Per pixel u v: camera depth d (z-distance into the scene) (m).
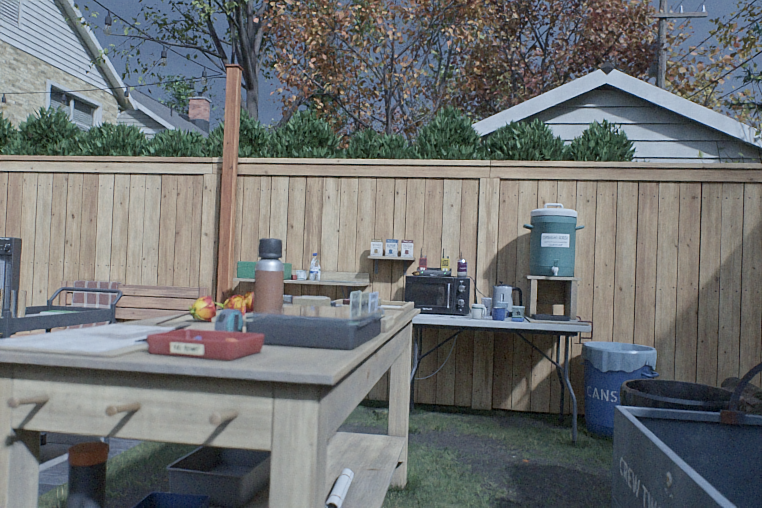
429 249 4.314
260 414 1.090
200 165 4.574
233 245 4.483
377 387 4.346
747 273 3.990
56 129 6.052
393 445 2.583
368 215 4.385
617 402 3.640
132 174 4.676
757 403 3.169
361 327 1.394
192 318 1.944
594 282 4.137
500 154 5.436
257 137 6.009
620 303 4.106
